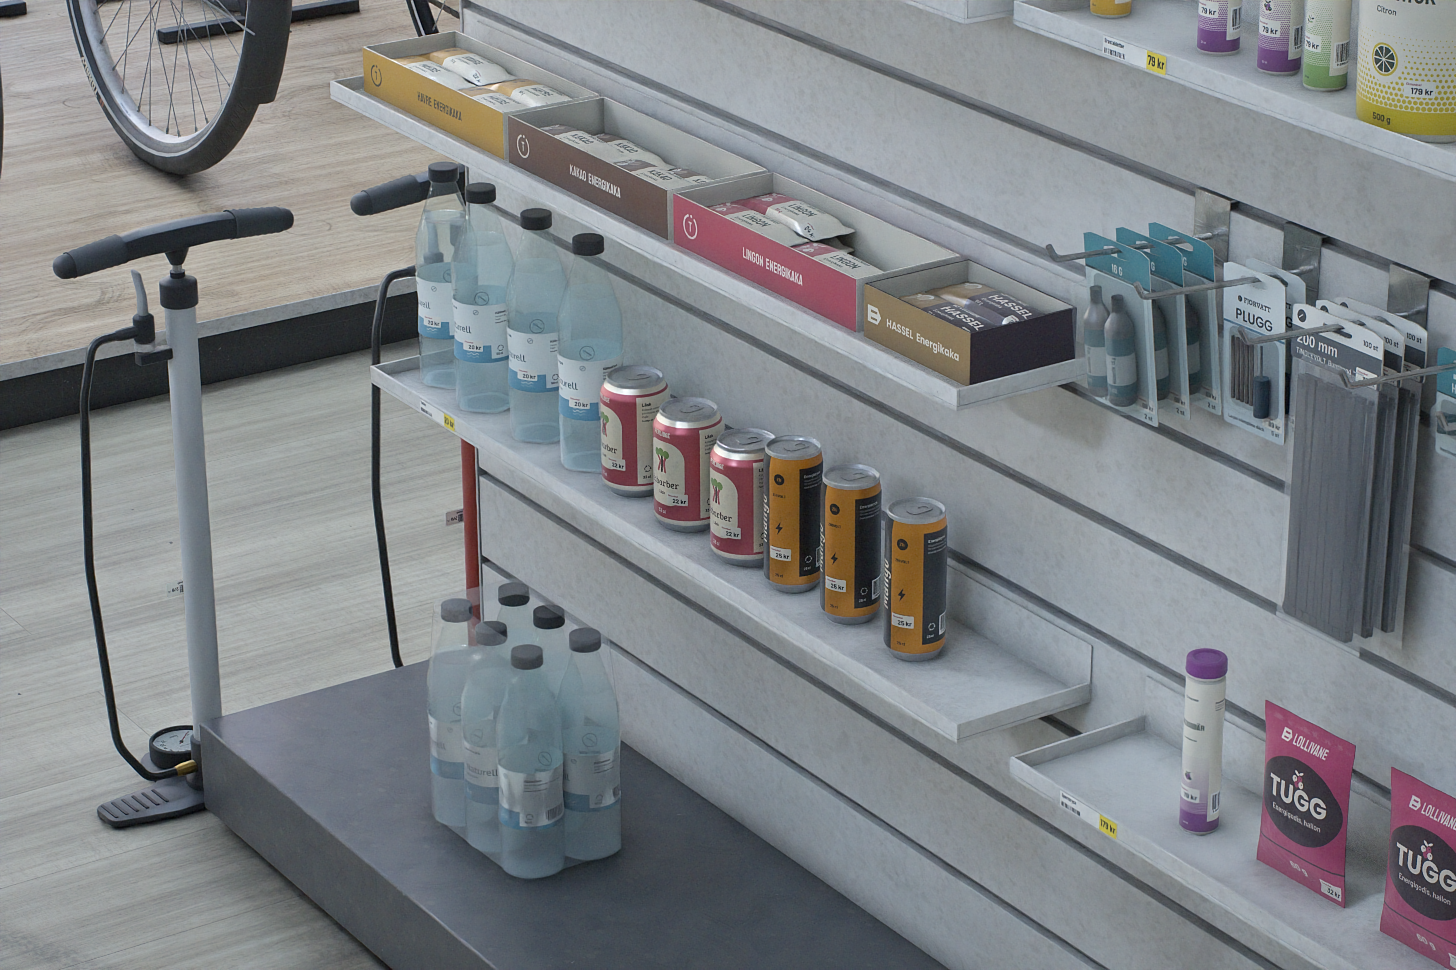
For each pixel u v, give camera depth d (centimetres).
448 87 347.1
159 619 432.8
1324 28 250.2
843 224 314.1
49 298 508.0
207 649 384.4
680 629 360.3
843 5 312.8
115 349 492.5
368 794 365.0
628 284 354.1
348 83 361.5
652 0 338.8
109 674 377.9
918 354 290.2
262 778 369.2
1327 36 250.4
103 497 467.5
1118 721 302.0
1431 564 265.4
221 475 474.1
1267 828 275.5
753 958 334.5
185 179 557.6
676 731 365.5
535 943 337.2
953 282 299.6
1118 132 284.9
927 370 289.1
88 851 379.5
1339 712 277.8
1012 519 308.4
